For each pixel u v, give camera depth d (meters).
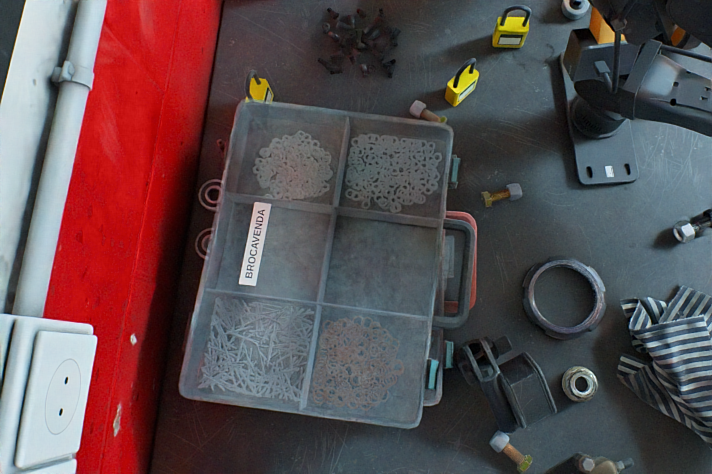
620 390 0.810
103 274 0.635
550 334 0.816
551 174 0.878
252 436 0.796
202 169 0.879
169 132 0.777
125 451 0.719
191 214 0.864
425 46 0.925
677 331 0.788
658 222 0.862
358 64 0.918
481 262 0.848
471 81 0.862
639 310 0.811
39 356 0.431
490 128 0.894
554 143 0.889
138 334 0.733
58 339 0.453
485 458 0.790
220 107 0.901
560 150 0.887
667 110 0.742
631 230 0.859
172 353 0.820
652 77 0.744
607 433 0.797
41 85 0.505
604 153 0.875
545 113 0.900
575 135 0.881
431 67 0.917
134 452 0.745
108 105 0.619
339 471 0.786
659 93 0.738
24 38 0.477
